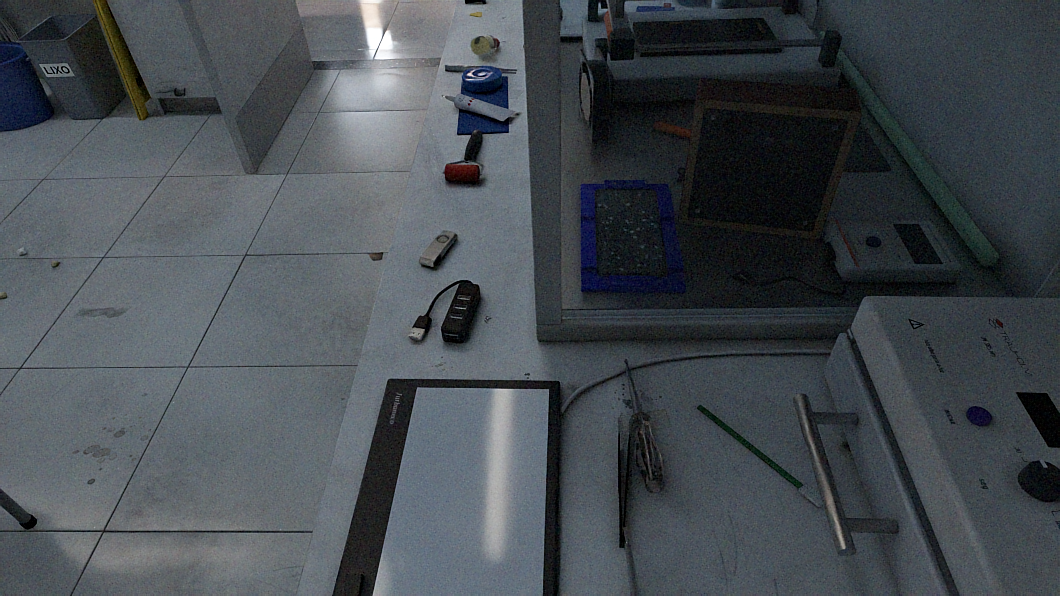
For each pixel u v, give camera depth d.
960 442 0.427
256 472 1.486
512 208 0.818
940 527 0.414
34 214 2.260
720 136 0.660
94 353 1.774
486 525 0.502
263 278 1.971
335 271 1.979
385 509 0.516
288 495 1.441
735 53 0.948
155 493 1.458
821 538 0.498
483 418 0.574
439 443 0.558
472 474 0.535
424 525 0.504
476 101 0.980
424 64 3.000
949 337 0.492
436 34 3.248
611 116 0.842
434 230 0.792
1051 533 0.381
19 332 1.844
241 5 2.295
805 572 0.480
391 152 2.460
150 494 1.456
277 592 1.288
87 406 1.643
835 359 0.562
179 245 2.102
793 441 0.560
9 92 2.607
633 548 0.498
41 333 1.837
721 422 0.574
